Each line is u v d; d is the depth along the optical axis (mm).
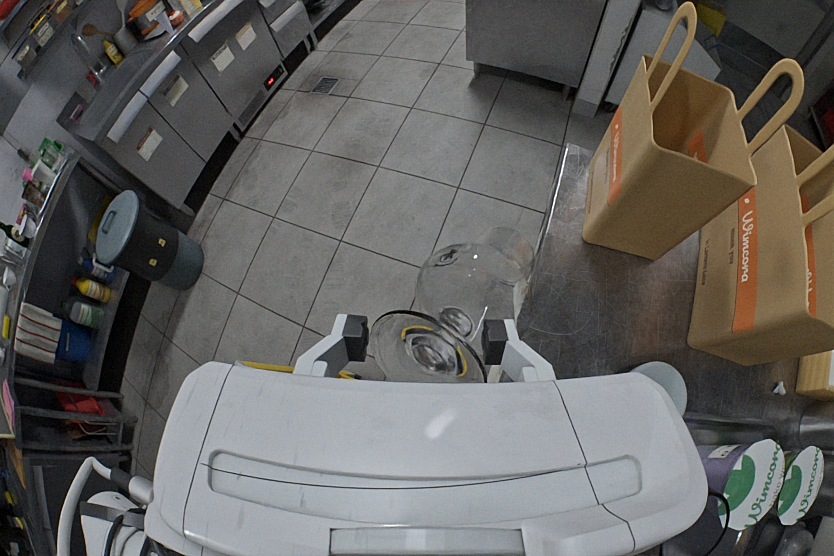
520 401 113
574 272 402
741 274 297
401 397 109
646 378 124
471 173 1504
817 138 1775
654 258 399
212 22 1001
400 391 112
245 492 69
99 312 947
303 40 1743
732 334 282
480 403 111
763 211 280
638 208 314
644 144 248
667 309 385
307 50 1828
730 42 1832
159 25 919
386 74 1754
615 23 1096
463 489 85
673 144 373
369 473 84
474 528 65
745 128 1706
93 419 716
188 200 1470
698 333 347
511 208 1443
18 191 504
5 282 357
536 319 382
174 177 1186
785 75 1731
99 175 798
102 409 899
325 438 91
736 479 200
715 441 317
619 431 103
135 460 934
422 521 75
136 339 1179
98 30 652
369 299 1298
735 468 204
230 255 1357
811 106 1674
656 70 286
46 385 524
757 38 1649
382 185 1481
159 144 1033
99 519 102
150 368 1134
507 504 82
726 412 333
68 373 921
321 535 63
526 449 96
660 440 97
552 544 64
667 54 1163
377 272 1338
